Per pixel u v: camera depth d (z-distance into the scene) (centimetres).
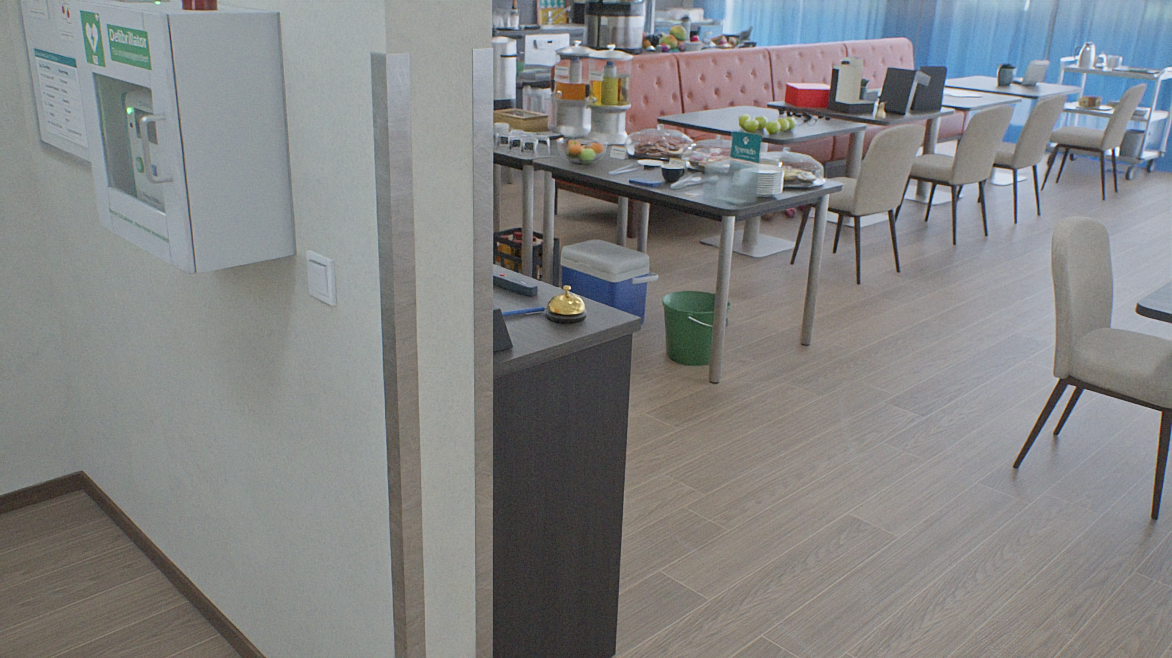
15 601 263.3
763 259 582.5
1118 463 355.8
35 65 258.6
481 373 177.6
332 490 191.6
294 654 223.8
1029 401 404.1
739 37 921.1
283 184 174.9
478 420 180.3
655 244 605.5
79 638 250.2
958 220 685.4
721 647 254.5
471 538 187.7
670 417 380.0
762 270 562.0
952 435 372.8
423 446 172.9
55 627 253.9
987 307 513.3
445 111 156.8
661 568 286.4
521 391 200.7
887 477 341.0
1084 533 311.1
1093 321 347.0
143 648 247.4
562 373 207.8
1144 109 834.4
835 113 624.0
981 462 353.3
